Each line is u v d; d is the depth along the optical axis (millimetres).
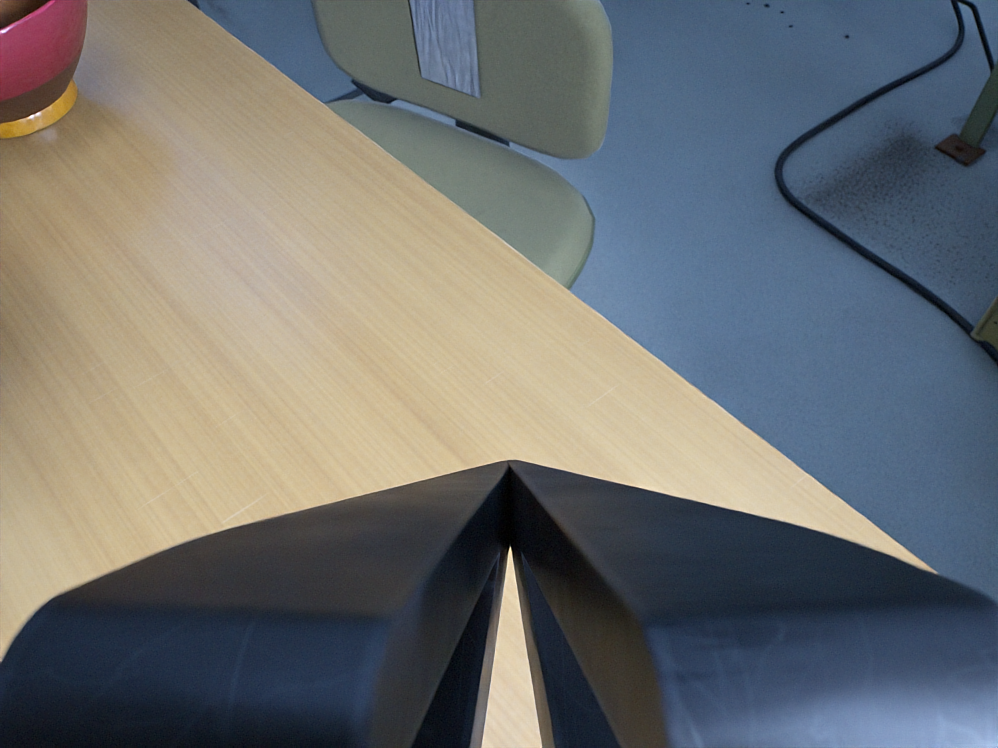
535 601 92
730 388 1191
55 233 356
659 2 1822
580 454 281
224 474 281
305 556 55
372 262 339
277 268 339
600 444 283
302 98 409
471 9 771
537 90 795
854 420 1151
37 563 263
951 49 1662
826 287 1302
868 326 1252
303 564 53
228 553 55
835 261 1335
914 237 1362
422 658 51
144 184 374
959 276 1307
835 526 262
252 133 394
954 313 1247
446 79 857
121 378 307
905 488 1085
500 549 100
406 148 909
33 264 345
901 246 1350
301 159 381
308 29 1803
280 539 60
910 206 1406
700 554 55
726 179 1462
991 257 1329
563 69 754
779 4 1803
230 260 343
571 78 755
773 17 1772
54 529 271
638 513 70
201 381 305
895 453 1118
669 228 1392
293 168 377
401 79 898
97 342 318
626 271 1336
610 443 283
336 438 288
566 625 66
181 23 456
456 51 821
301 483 278
